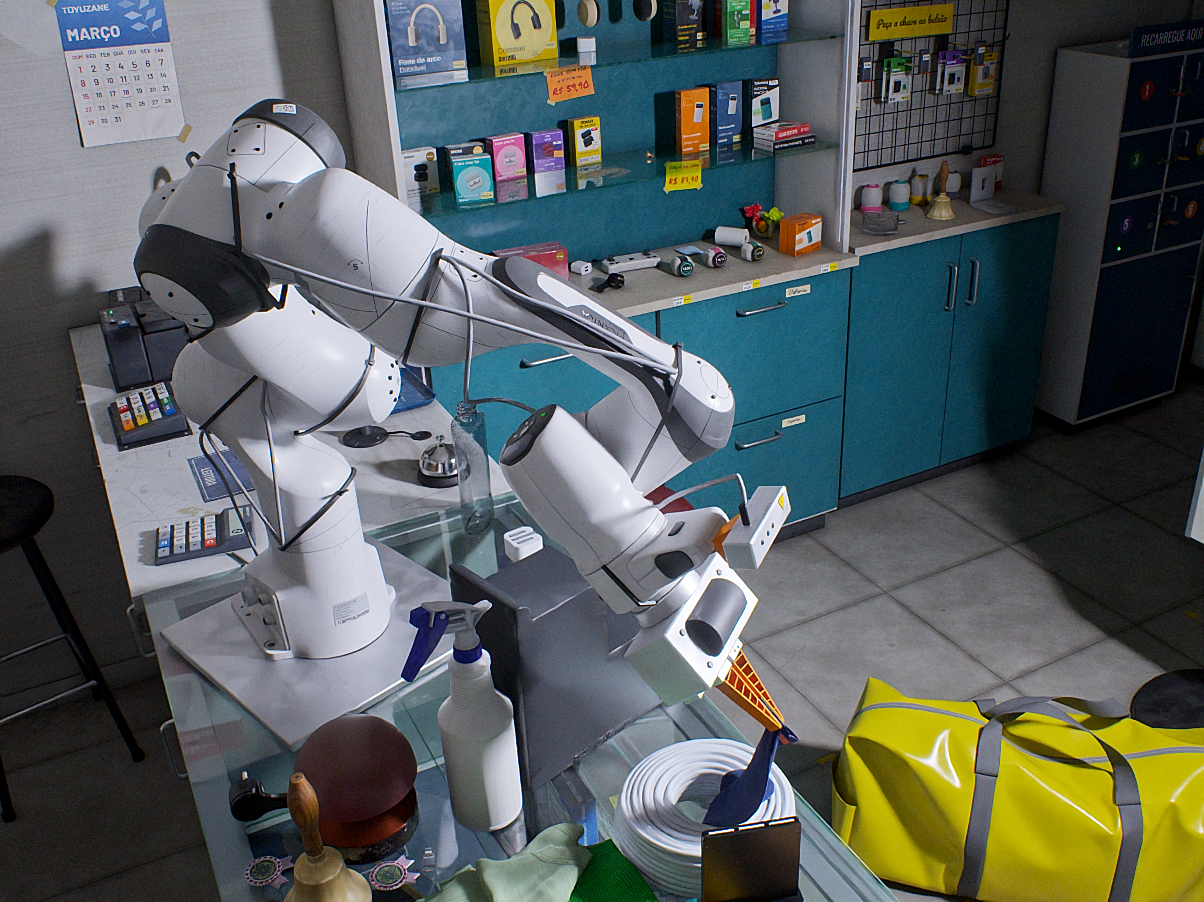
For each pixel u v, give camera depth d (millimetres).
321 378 1189
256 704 1287
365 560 1374
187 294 906
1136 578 3079
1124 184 3442
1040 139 3595
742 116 3046
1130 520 3346
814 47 2871
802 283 2917
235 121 979
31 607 2688
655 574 944
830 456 3207
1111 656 2787
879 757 2151
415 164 2577
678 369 969
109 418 2042
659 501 2262
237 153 932
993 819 2042
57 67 2276
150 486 1799
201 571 1567
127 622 2816
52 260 2413
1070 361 3731
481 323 928
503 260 942
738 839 885
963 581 3109
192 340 1118
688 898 1025
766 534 902
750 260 2946
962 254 3219
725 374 2918
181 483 1803
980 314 3348
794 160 3068
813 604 3048
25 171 2323
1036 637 2871
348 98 2538
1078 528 3321
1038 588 3061
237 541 1605
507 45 2535
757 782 1030
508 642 1081
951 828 2071
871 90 3189
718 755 1118
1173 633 2856
